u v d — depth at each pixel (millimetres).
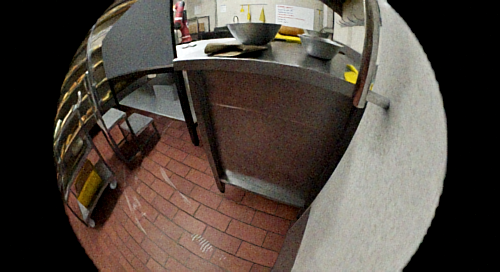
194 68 412
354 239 138
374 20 72
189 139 1431
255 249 759
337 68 340
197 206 958
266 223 883
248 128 593
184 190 1042
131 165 1178
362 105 160
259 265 681
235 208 960
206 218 900
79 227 408
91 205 628
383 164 137
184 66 418
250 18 2478
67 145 784
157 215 872
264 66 338
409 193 67
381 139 155
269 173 733
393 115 126
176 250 711
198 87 507
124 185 1010
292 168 646
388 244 65
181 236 789
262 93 470
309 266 233
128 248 614
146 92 1838
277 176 725
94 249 378
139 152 1303
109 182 896
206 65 391
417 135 70
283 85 424
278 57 360
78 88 928
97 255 347
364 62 124
